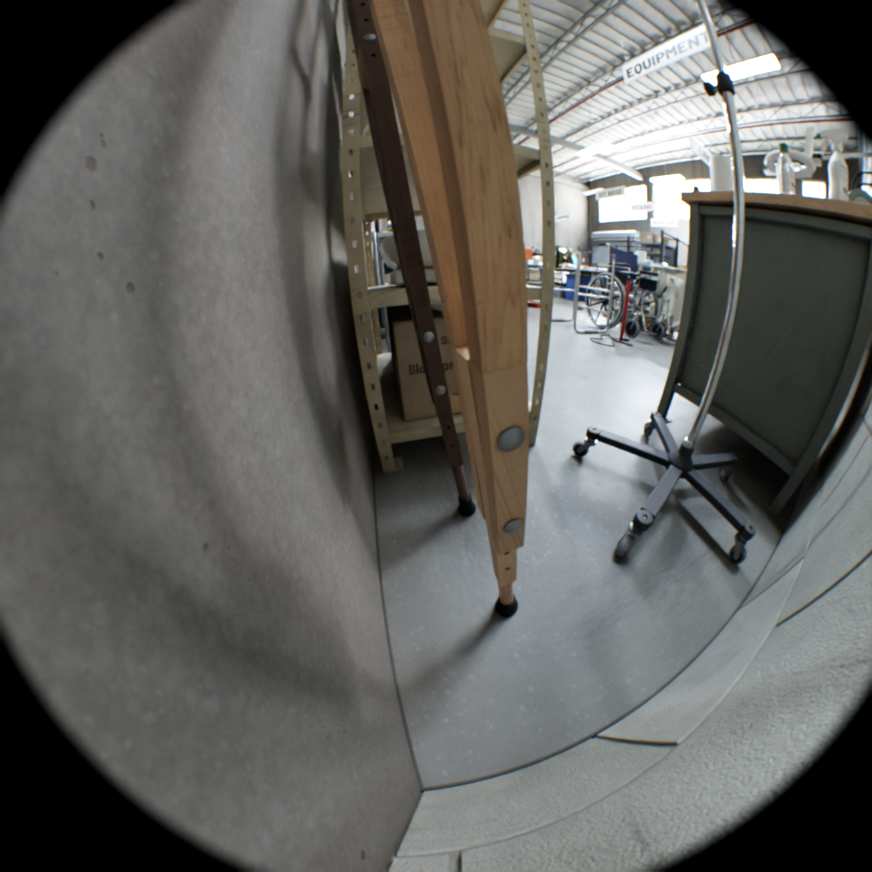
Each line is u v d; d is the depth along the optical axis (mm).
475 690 252
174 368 67
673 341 2226
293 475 185
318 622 145
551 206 437
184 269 65
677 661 204
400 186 216
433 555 478
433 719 211
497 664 287
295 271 222
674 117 2028
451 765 143
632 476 619
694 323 650
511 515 171
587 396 1045
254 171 99
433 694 248
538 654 293
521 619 352
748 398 487
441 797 86
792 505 345
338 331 462
